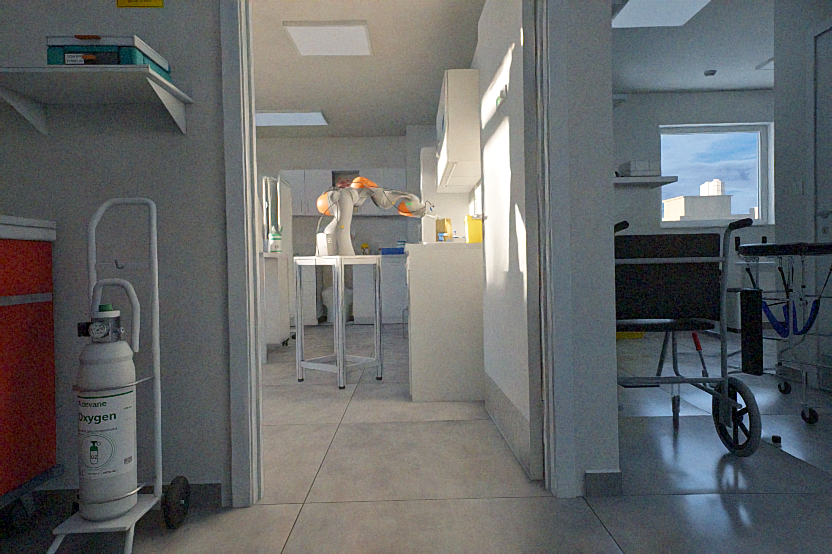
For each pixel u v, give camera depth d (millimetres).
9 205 1872
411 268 3214
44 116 1856
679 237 2248
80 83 1659
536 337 2030
